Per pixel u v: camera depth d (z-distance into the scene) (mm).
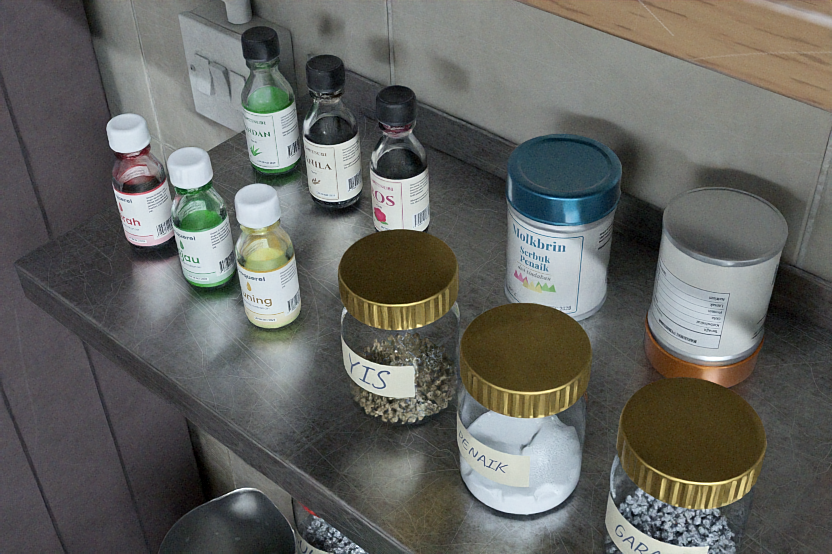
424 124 741
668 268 540
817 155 554
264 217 565
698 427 440
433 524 511
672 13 232
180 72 930
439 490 526
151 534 1336
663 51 239
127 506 1278
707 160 602
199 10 821
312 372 589
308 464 541
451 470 535
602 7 243
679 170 619
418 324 512
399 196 642
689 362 561
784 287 606
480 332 486
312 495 542
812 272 593
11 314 1027
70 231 689
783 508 512
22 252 1007
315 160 674
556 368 467
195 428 1338
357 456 543
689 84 584
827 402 561
